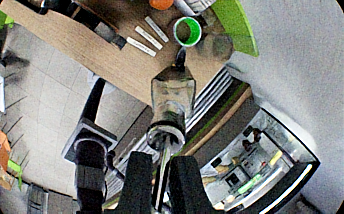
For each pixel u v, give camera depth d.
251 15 0.216
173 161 0.059
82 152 0.254
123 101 1.346
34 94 0.753
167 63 0.367
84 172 0.213
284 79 0.299
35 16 0.098
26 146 0.898
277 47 0.228
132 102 1.401
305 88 0.208
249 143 0.701
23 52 0.451
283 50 0.213
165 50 0.340
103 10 0.205
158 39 0.313
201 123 0.786
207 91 0.651
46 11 0.112
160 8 0.235
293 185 0.266
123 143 1.438
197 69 0.420
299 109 0.299
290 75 0.253
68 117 1.127
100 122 1.364
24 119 0.759
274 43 0.227
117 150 1.483
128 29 0.265
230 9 0.242
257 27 0.238
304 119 0.289
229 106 0.668
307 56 0.135
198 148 0.760
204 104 0.714
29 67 0.584
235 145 0.667
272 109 0.567
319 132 0.200
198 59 0.398
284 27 0.149
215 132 0.730
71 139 0.291
